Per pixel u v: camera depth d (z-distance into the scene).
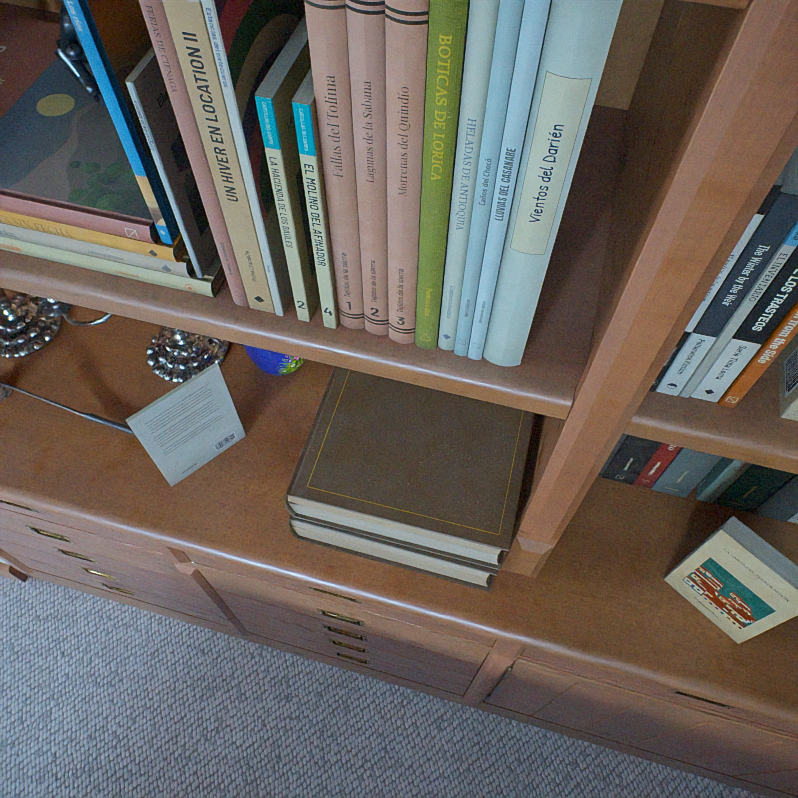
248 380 1.031
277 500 0.928
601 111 0.718
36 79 0.624
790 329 0.442
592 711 1.183
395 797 1.408
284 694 1.510
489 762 1.442
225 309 0.574
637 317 0.414
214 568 1.054
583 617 0.847
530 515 0.708
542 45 0.332
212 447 0.940
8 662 1.544
